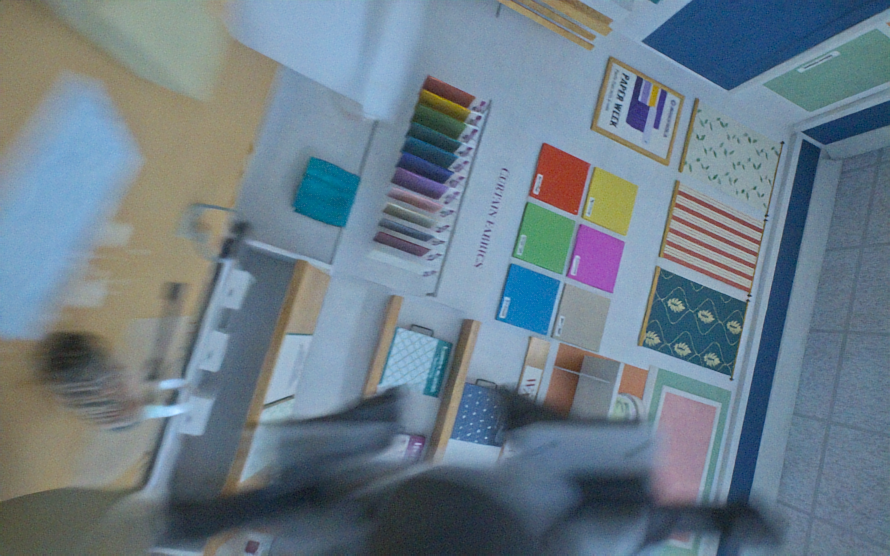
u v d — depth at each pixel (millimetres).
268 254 1924
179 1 254
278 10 415
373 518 88
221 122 514
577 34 2562
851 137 2948
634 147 2634
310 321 1985
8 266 246
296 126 2089
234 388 1989
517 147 2418
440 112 2029
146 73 298
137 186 365
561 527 116
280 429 127
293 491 120
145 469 1887
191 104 418
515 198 2426
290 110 2082
